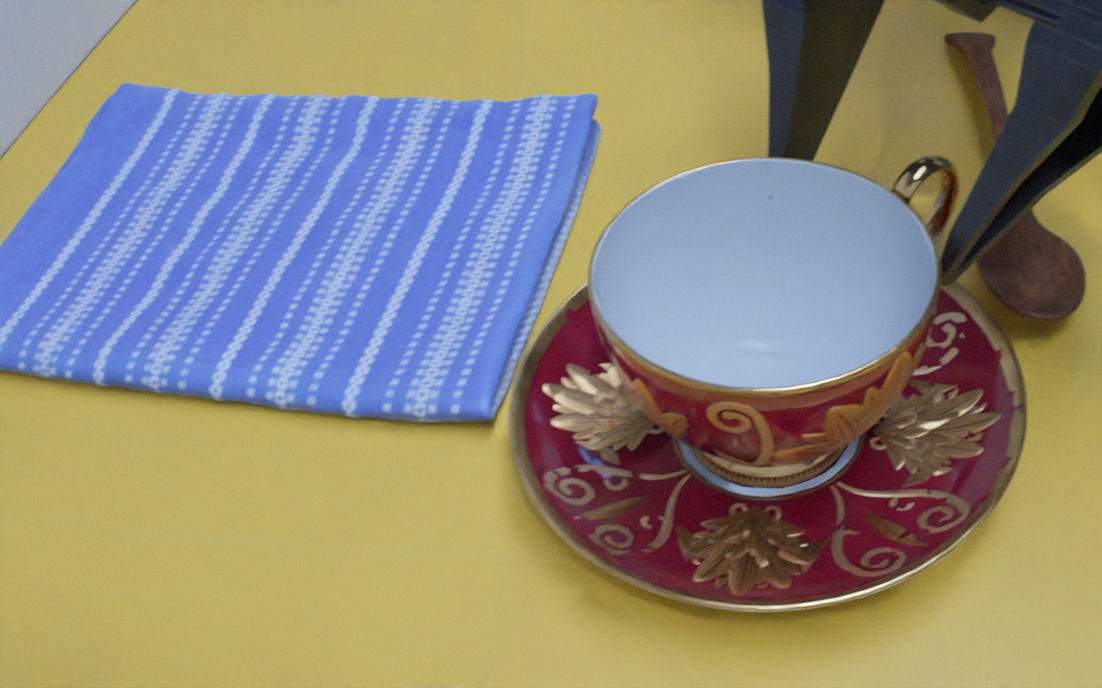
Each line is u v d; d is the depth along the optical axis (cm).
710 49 54.3
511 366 40.8
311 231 46.8
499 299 42.3
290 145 51.2
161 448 41.0
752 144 48.8
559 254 44.8
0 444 42.2
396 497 38.1
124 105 53.7
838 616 32.9
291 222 47.3
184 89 58.6
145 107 53.7
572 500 35.3
